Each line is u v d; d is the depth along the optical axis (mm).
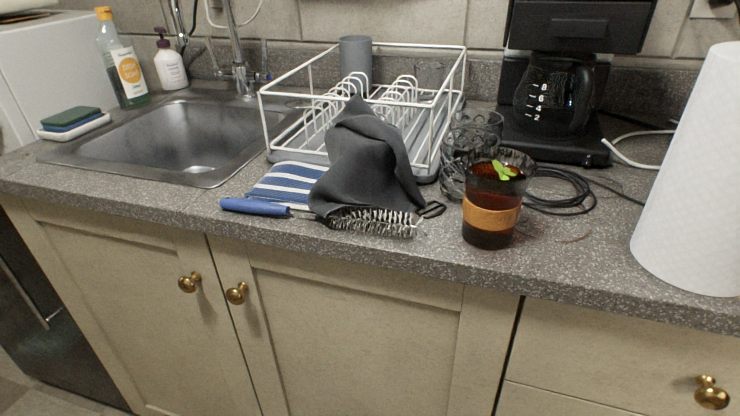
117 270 801
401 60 962
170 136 1013
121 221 695
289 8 995
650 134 777
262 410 920
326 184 540
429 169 632
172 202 621
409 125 834
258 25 1044
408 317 614
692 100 399
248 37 1070
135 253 749
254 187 638
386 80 1000
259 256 632
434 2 890
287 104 944
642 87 841
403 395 730
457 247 515
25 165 738
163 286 781
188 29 1112
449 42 925
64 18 917
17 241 888
